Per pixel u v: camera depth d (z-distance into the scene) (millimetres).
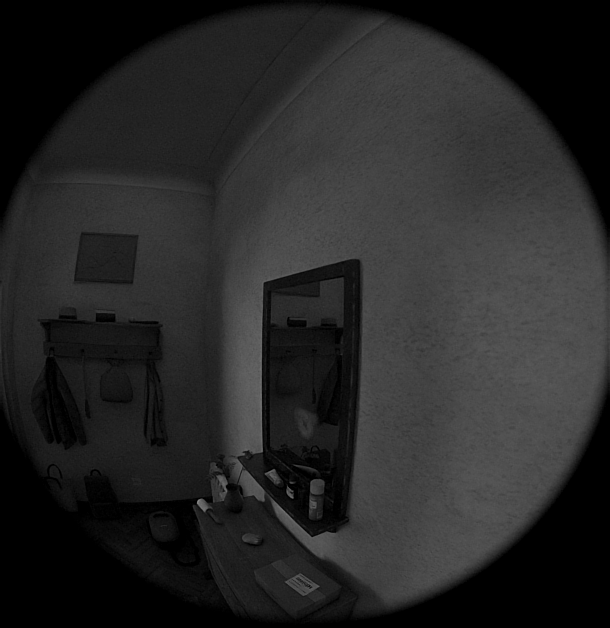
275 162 1306
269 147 1394
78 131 1203
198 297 2350
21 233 1378
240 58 964
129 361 2001
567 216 296
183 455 2190
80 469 1612
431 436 542
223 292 1912
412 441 585
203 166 2135
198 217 2344
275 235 1247
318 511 720
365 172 755
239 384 1581
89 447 1707
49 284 1600
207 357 2285
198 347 2339
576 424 265
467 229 492
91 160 1621
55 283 1634
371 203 738
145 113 1279
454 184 509
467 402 479
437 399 543
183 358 2262
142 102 1161
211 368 2161
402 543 537
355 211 796
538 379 352
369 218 746
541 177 328
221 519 1082
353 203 803
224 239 1984
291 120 1187
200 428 2303
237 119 1516
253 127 1568
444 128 506
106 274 1892
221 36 780
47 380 1432
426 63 499
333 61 874
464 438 470
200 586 1065
